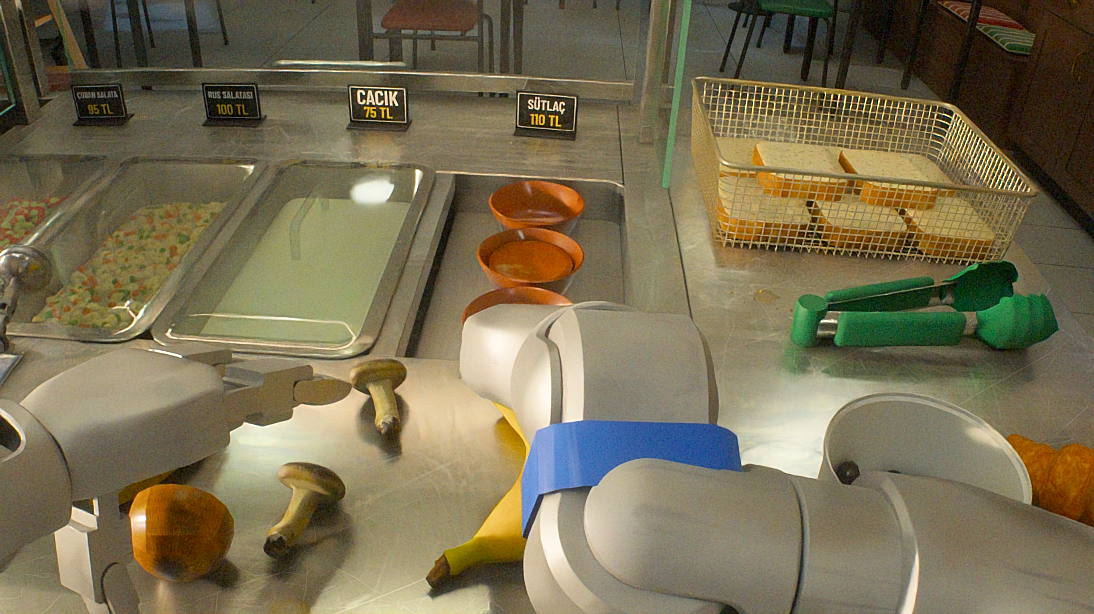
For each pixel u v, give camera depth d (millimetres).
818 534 204
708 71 4033
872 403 438
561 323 240
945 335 592
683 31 664
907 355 604
